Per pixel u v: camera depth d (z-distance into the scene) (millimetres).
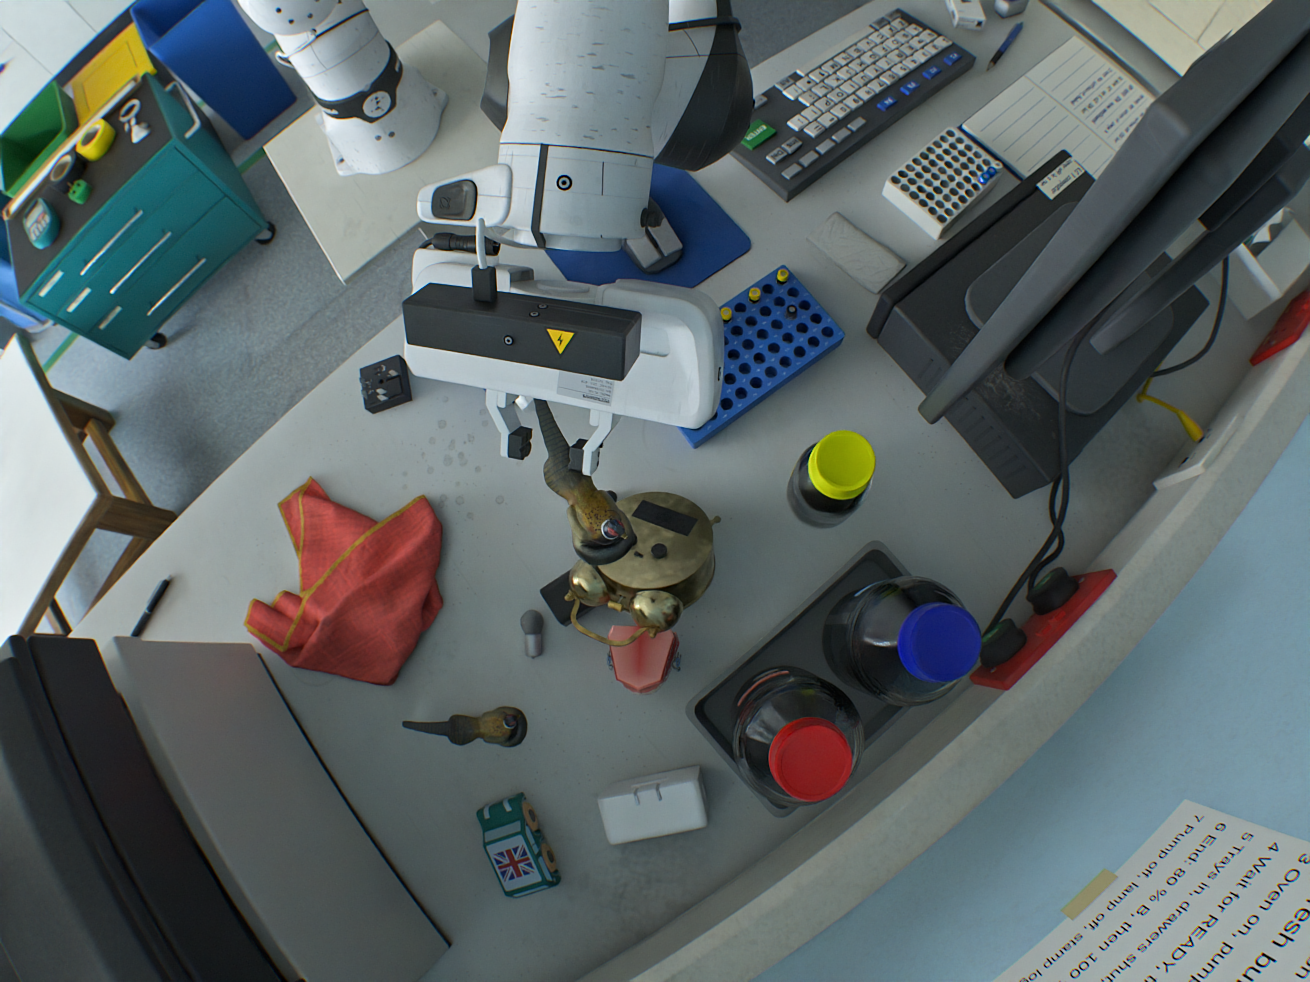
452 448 724
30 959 297
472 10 1416
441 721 665
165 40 1499
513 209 349
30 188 1392
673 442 699
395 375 729
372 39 679
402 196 837
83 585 1747
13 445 1382
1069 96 731
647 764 636
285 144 891
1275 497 462
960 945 335
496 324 335
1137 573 507
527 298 349
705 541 606
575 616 588
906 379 687
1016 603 627
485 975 602
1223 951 181
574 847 625
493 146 838
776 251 732
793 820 609
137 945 311
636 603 574
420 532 693
